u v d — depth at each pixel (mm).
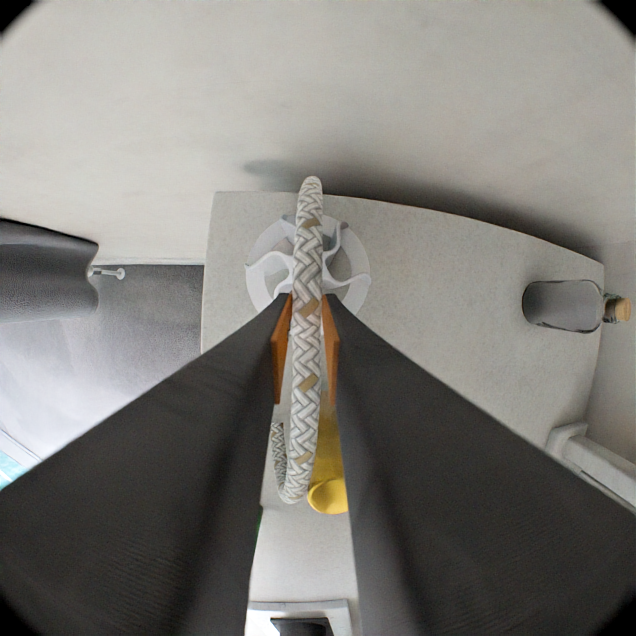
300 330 90
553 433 197
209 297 185
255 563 207
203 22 52
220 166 194
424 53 67
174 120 121
